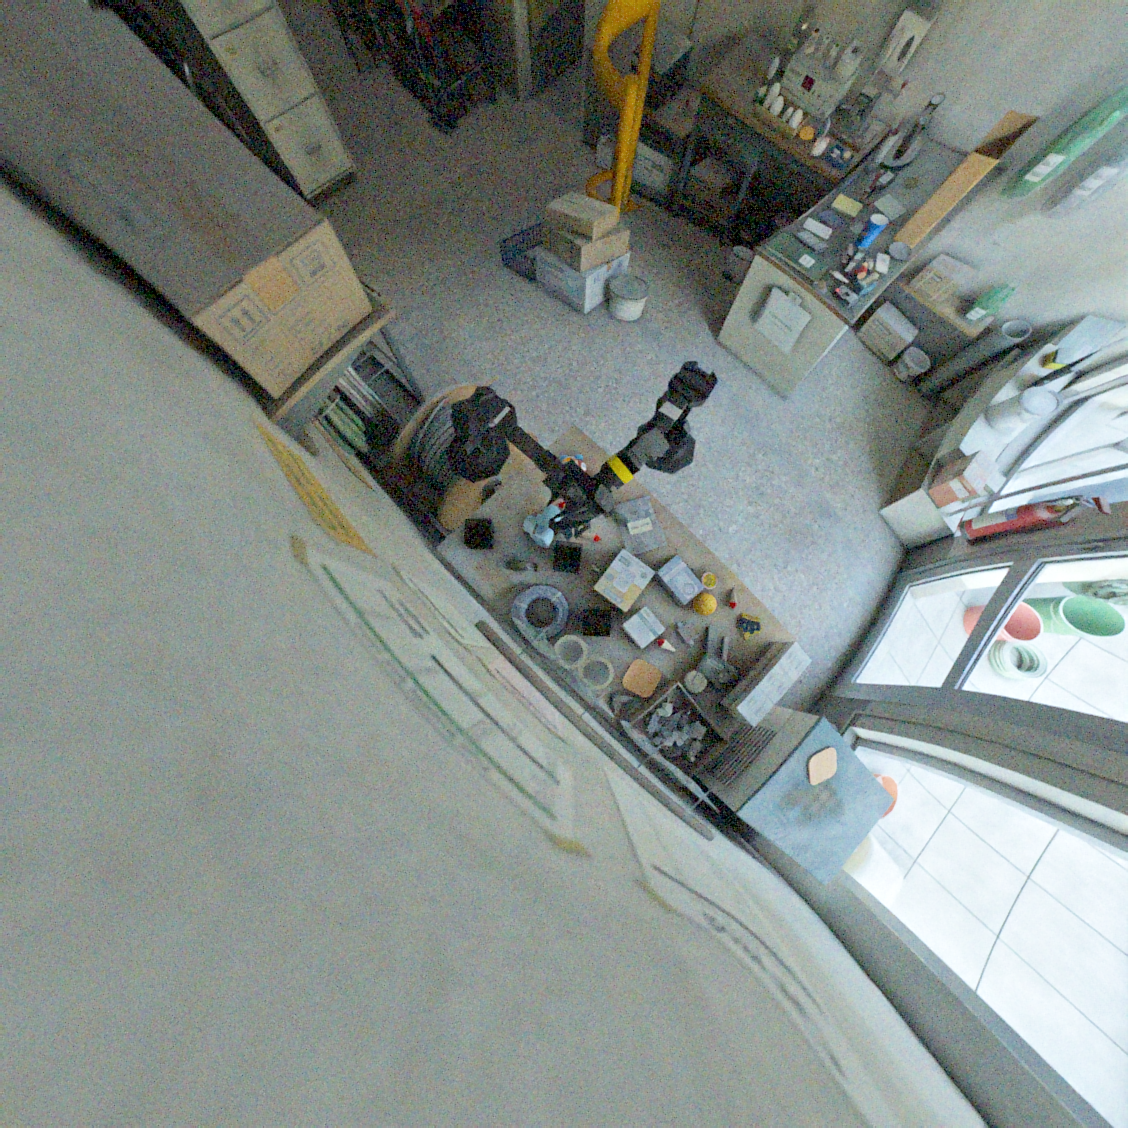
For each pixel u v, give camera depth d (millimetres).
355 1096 62
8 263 215
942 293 1920
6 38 383
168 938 58
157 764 71
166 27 2463
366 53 3094
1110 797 754
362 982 69
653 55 2047
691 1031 139
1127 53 1536
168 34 2520
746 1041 168
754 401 2342
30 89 375
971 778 958
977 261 1874
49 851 57
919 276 1941
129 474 133
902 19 1672
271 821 83
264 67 2258
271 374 482
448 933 95
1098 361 1887
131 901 58
